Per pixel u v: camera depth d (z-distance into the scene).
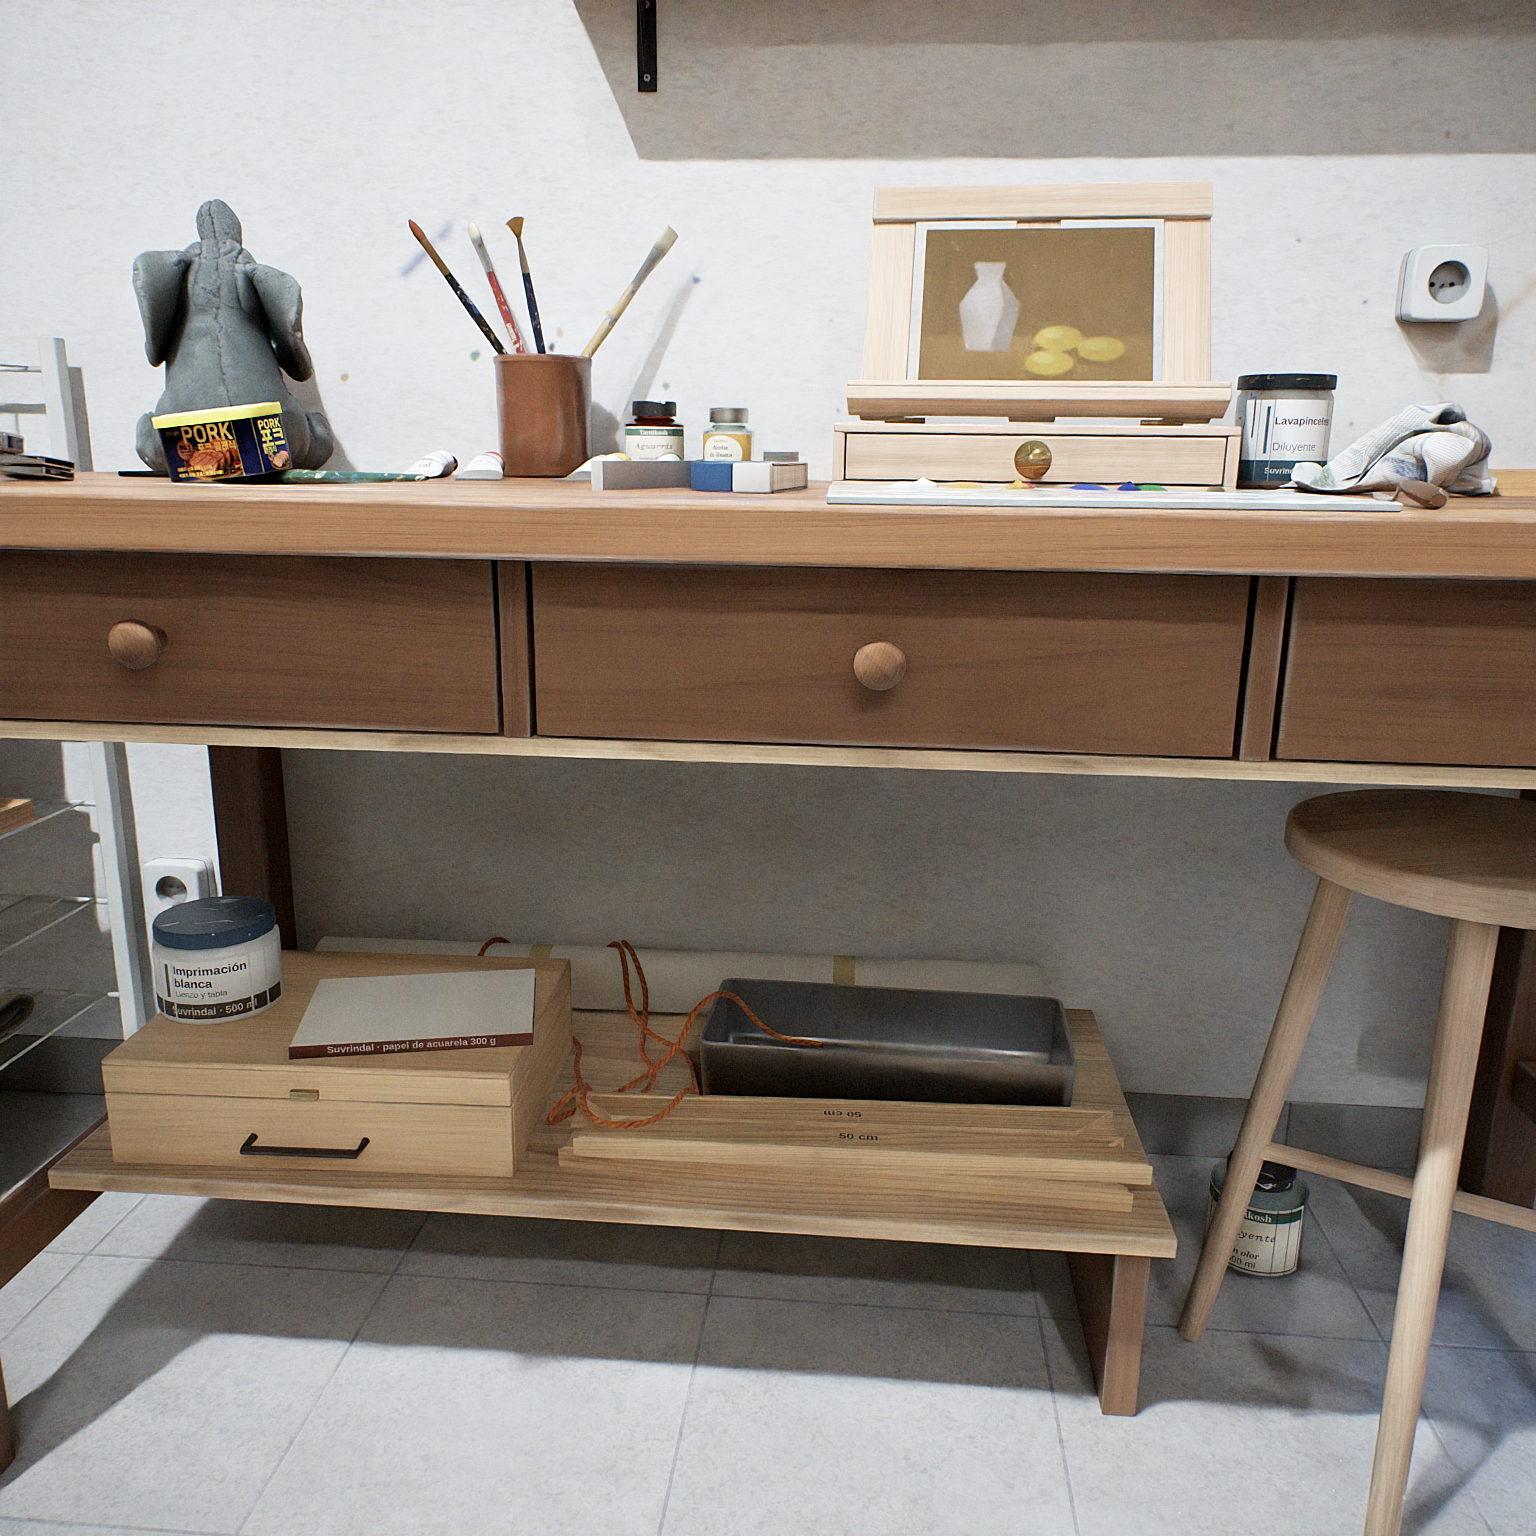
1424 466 1.058
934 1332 1.251
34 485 0.896
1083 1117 1.171
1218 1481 1.076
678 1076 1.314
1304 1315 1.285
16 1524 1.020
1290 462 1.241
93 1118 1.626
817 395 1.393
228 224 1.294
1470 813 1.090
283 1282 1.314
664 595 0.802
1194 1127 1.561
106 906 1.621
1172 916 1.504
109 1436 1.109
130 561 0.827
